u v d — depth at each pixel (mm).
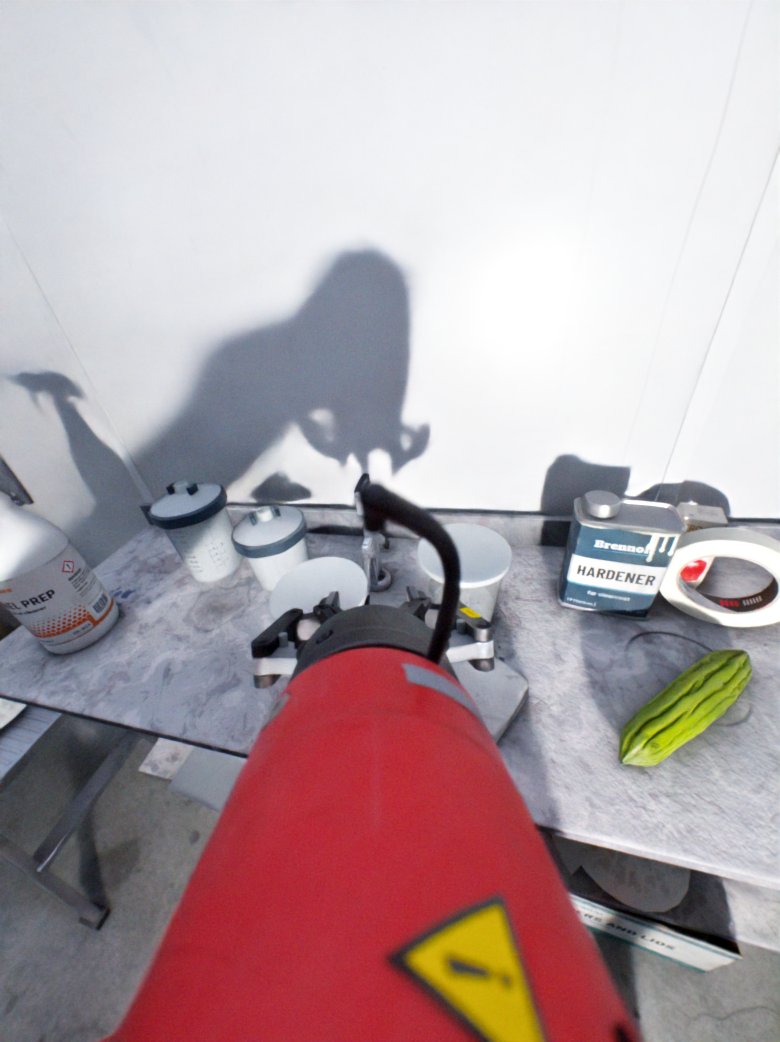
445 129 344
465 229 382
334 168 379
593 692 353
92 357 581
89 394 620
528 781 298
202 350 529
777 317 362
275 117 368
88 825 1069
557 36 299
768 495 455
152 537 697
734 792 277
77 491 779
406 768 66
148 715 386
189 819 1052
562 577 441
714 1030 676
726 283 357
